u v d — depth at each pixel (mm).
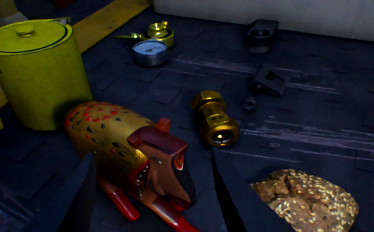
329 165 490
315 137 535
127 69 708
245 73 681
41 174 494
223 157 154
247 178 475
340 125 554
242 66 702
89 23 872
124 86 660
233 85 651
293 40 780
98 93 645
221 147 523
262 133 546
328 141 527
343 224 389
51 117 543
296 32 810
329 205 394
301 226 384
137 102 620
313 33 796
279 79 647
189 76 680
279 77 645
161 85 659
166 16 904
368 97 609
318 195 401
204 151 520
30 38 498
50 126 554
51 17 1004
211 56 737
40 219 128
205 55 741
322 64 698
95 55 757
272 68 659
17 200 461
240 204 130
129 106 612
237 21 845
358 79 652
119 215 436
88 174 151
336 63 697
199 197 455
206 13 861
